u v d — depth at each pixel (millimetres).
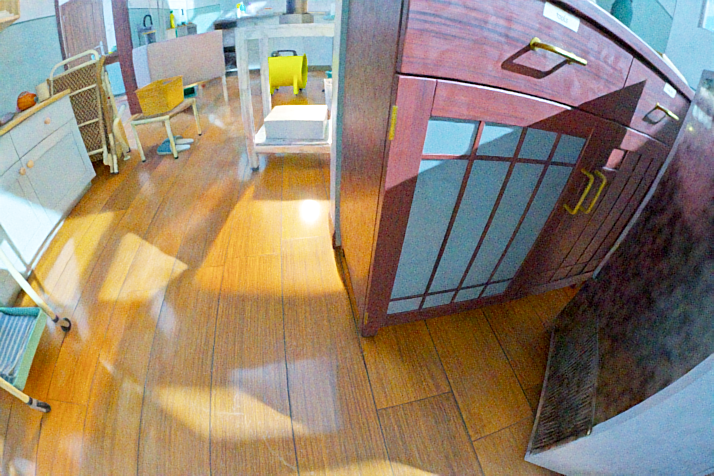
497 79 313
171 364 619
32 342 421
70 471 318
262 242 991
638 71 312
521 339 765
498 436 555
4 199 534
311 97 2514
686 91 333
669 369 231
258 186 1264
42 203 776
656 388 240
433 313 695
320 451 523
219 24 3133
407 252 520
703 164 255
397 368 690
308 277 892
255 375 640
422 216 466
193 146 1598
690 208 285
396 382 661
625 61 298
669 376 225
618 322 427
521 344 752
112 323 666
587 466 381
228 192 1215
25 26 517
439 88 312
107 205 1098
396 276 563
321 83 3058
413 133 350
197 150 1551
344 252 868
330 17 1847
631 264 455
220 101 2427
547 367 664
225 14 3169
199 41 1730
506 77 312
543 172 447
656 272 353
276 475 471
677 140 346
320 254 971
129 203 1118
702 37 896
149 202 1130
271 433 540
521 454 516
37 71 774
